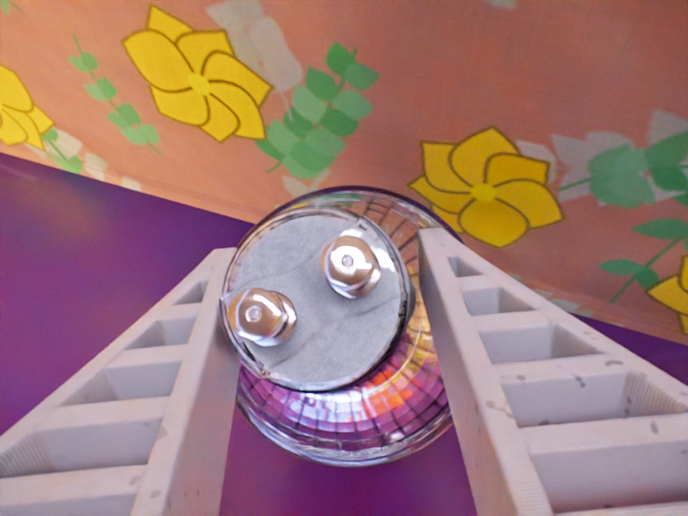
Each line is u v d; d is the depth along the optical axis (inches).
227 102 7.79
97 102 8.77
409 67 6.37
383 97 6.81
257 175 8.77
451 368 3.06
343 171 8.03
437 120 6.79
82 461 2.67
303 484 7.28
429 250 3.67
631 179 6.48
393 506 7.11
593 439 2.22
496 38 5.76
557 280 8.22
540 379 2.55
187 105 8.11
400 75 6.49
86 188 10.36
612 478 2.29
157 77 7.89
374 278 3.00
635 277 7.64
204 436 2.72
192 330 3.12
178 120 8.43
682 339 8.26
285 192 8.86
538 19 5.47
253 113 7.77
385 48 6.29
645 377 2.49
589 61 5.61
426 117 6.81
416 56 6.23
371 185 8.05
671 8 5.00
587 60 5.61
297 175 8.45
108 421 2.56
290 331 3.00
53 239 9.68
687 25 5.06
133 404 2.63
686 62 5.30
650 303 7.92
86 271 9.28
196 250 9.49
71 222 9.90
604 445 2.20
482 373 2.60
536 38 5.61
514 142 6.65
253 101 7.60
